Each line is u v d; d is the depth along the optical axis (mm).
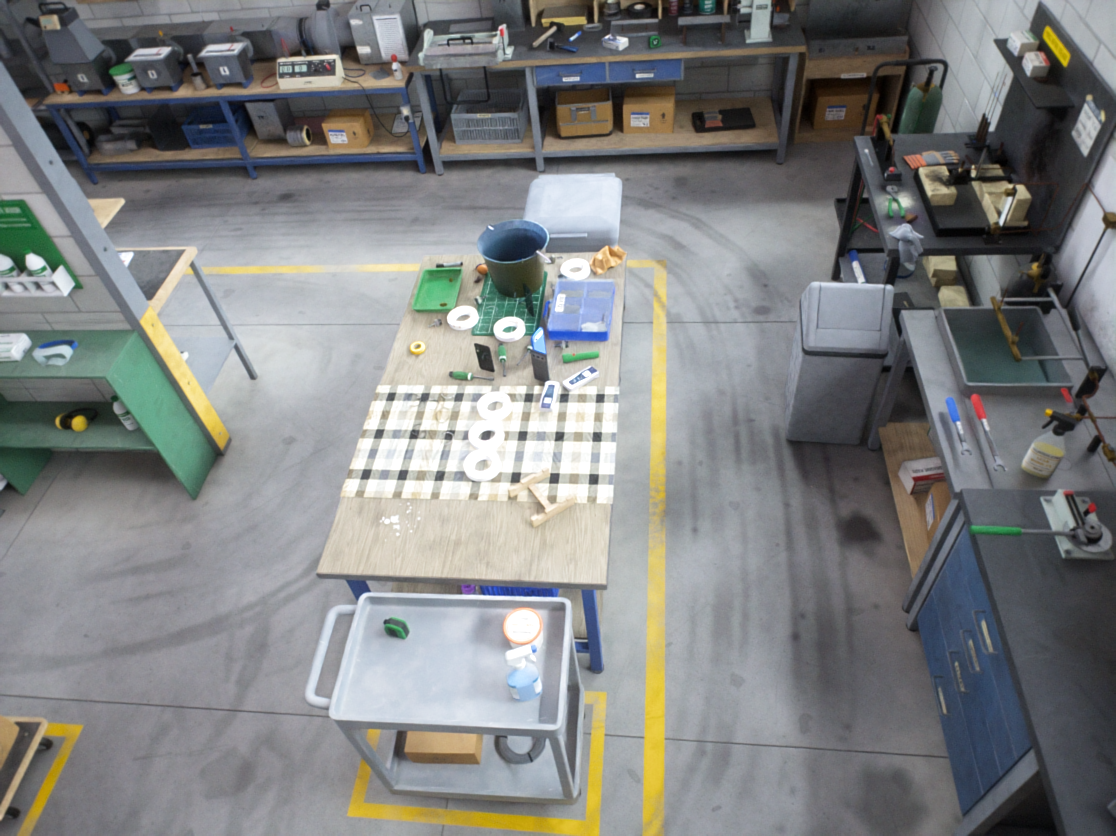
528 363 3311
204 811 2992
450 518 2813
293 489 4014
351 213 5699
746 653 3206
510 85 6097
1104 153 3022
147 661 3440
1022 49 3482
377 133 6099
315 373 4585
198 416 3983
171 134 6388
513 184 5753
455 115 5682
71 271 3323
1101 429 2742
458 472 2949
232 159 6080
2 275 3279
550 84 5316
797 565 3452
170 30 5831
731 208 5293
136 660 3448
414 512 2846
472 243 5306
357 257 5324
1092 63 3117
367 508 2879
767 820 2788
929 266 4365
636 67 5166
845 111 5603
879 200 3678
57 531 3977
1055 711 2083
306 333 4837
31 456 4201
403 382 3306
